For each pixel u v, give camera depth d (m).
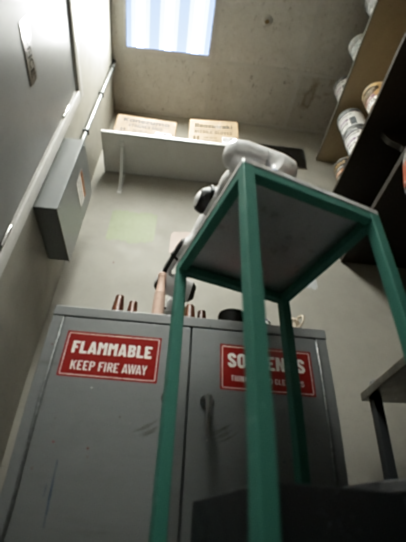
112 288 1.917
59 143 1.680
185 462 1.046
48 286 1.773
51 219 1.539
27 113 1.346
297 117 2.892
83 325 1.270
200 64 2.625
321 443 1.109
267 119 2.918
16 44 1.181
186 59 2.601
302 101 2.792
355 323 1.929
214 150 2.297
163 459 0.807
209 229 0.985
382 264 0.858
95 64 2.184
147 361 1.214
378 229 0.913
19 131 1.299
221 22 2.406
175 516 0.961
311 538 0.514
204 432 1.099
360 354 1.823
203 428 1.106
